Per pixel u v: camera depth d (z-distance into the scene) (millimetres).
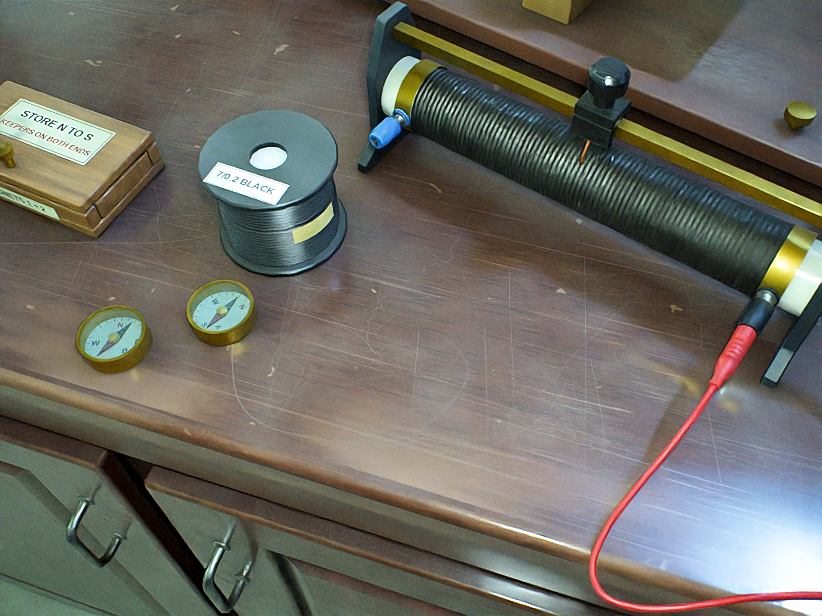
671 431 424
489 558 483
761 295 415
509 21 585
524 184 480
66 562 877
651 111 546
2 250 505
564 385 442
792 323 455
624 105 424
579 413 432
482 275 487
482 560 490
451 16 597
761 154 516
